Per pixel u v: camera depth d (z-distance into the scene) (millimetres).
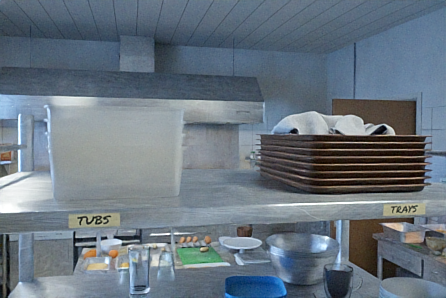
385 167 908
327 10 3685
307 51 5507
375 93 4560
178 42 5037
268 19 3992
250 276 1323
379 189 908
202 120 4326
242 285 1304
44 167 4909
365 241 3827
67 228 671
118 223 688
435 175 3415
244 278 1323
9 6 3656
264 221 745
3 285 4219
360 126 1059
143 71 4747
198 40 4919
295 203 761
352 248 3799
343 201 787
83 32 4580
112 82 4288
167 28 4371
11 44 4800
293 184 985
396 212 804
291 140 1005
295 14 3817
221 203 751
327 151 876
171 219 708
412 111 3902
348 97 5126
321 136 876
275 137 1108
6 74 4109
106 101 4108
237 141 5424
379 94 4487
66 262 4279
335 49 5361
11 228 653
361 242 3818
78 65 4968
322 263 1284
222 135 5378
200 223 719
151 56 4758
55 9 3733
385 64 4383
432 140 3695
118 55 5067
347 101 3751
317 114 1020
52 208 686
